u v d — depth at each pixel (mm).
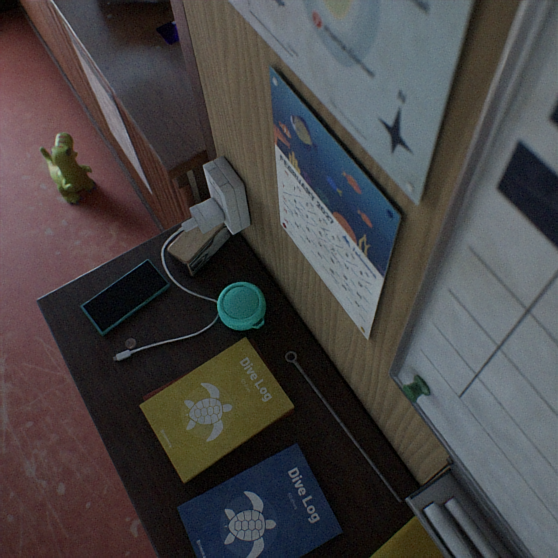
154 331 1058
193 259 1065
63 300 1096
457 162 390
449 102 365
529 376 425
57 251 2147
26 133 2419
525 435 479
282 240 898
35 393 1901
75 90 2416
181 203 1346
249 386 981
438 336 532
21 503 1745
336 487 921
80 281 1113
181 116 1160
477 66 327
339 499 912
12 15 2764
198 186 1207
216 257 1123
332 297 816
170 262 1123
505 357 442
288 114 598
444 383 578
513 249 364
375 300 652
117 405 998
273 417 955
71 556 1672
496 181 344
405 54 371
